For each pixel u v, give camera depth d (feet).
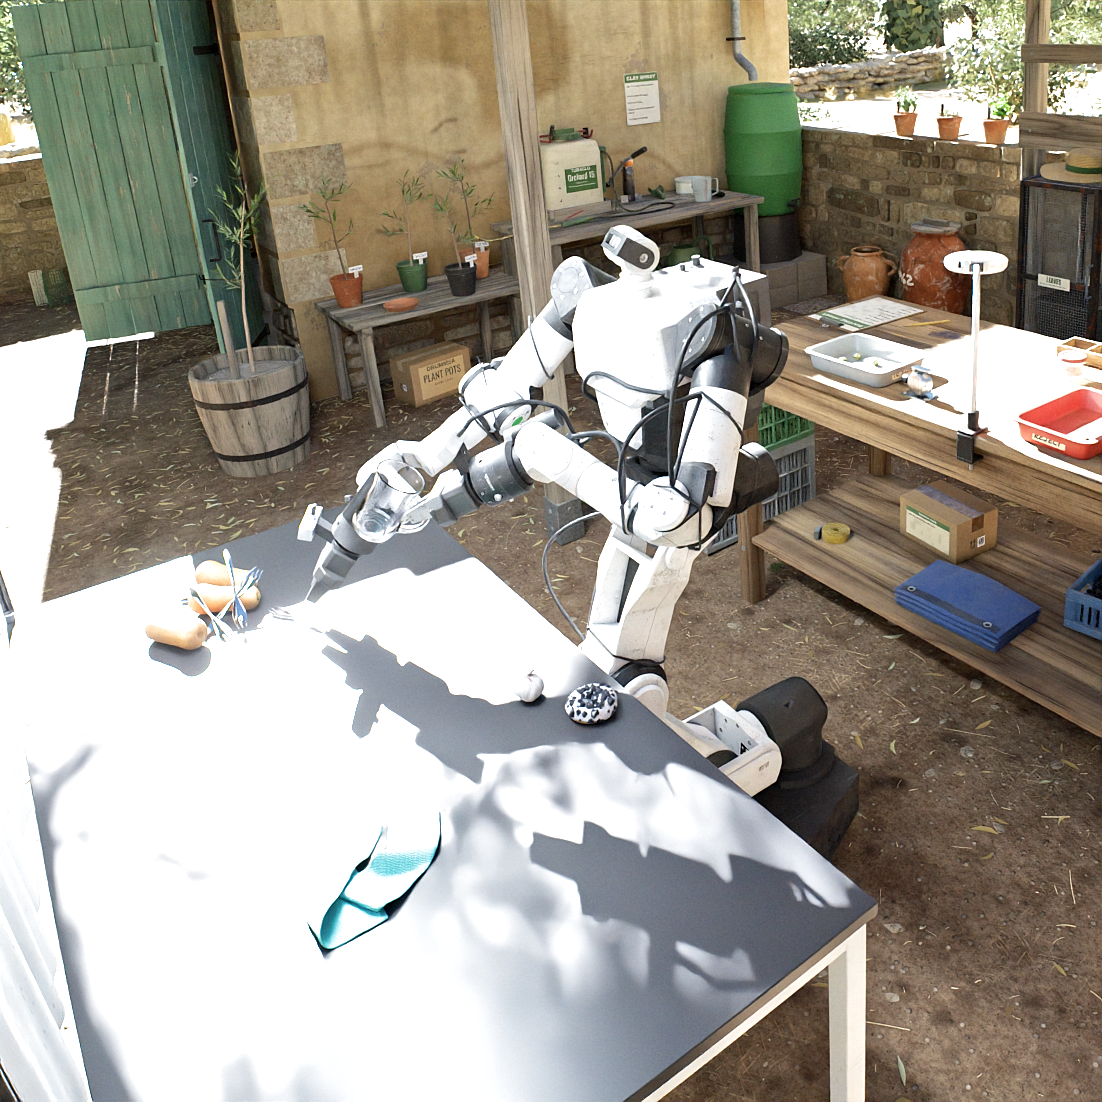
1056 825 7.215
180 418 15.909
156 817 4.464
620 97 18.979
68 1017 5.861
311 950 3.775
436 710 5.187
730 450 4.802
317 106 15.396
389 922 3.905
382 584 6.407
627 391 5.370
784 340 5.141
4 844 3.495
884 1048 5.639
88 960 3.706
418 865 4.165
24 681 5.470
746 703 7.029
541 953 3.755
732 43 20.231
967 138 18.306
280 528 7.186
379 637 5.839
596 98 18.648
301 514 12.523
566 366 17.045
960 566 9.272
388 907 3.977
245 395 13.144
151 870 4.159
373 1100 3.190
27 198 24.572
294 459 13.920
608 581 6.049
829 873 4.080
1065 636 8.190
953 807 7.449
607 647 5.878
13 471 14.093
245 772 4.756
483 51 16.990
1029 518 11.649
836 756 7.277
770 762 6.676
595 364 5.587
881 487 10.883
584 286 5.944
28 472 14.046
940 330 9.562
